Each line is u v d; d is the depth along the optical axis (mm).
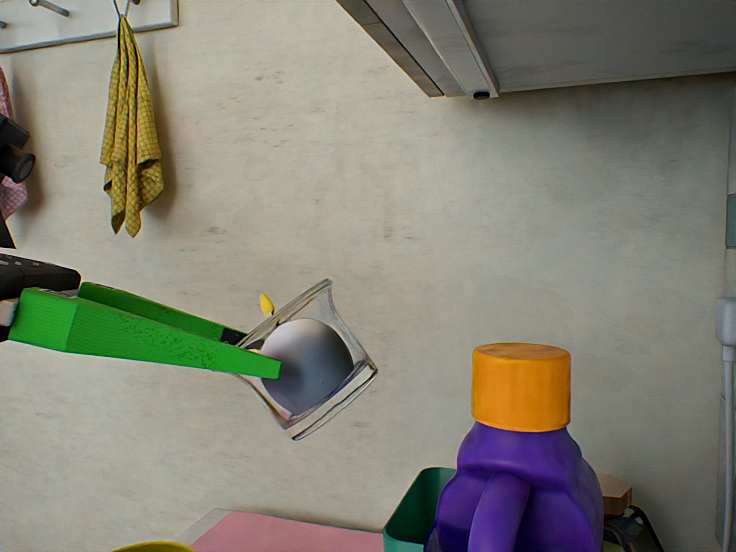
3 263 255
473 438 339
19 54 889
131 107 764
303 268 755
